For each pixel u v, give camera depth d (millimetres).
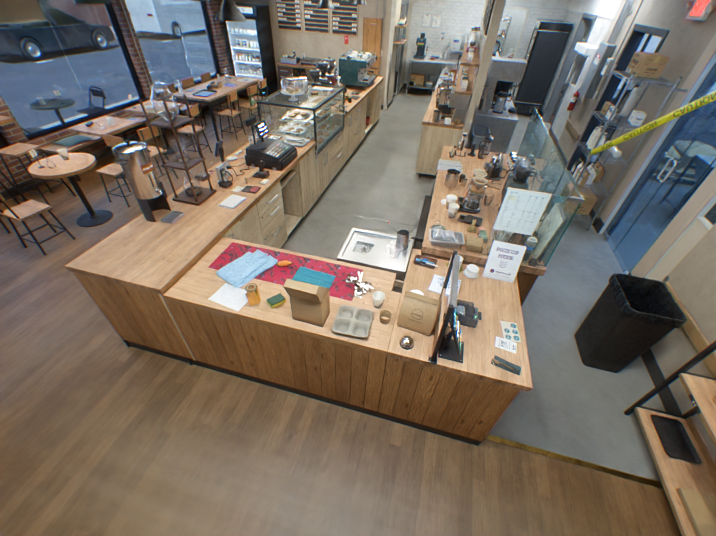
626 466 2251
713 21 3155
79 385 2511
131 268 2187
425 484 2115
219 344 2323
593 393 2654
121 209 4373
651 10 4284
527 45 8766
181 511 1952
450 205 2778
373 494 2061
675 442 2248
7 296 3147
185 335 2371
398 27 7260
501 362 1773
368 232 2689
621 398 2632
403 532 1924
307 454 2217
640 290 2666
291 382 2409
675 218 3106
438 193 3116
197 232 2524
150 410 2392
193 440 2252
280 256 2428
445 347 1850
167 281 2111
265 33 7655
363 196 4936
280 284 2206
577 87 6165
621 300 2450
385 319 1946
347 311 2044
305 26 7654
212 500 2000
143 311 2304
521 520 1994
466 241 2494
